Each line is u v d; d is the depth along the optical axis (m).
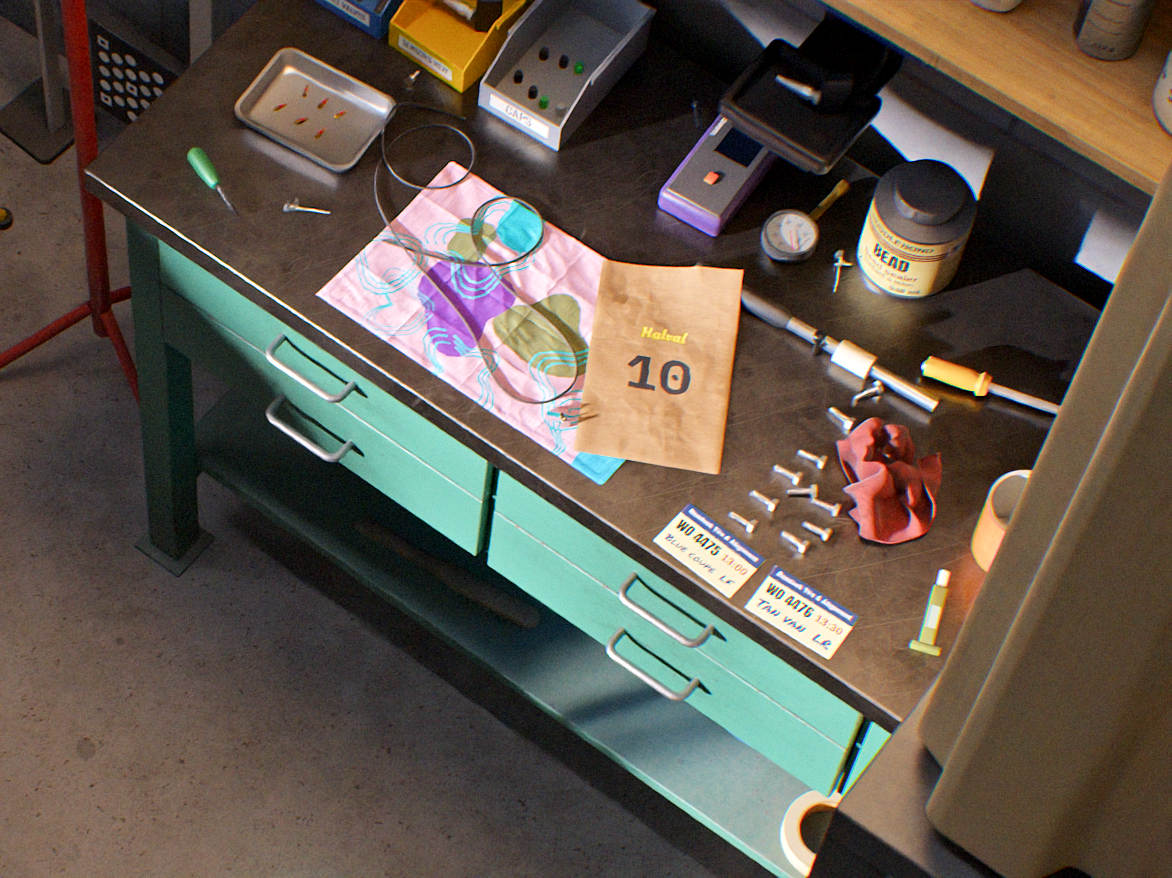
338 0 3.396
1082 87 2.798
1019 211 3.275
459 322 3.209
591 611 3.318
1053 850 1.846
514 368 3.180
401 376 3.177
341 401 3.294
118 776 3.925
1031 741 1.749
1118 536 1.542
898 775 1.945
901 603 3.044
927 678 3.002
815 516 3.094
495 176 3.307
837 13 3.149
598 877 3.857
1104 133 2.771
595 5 3.391
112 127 4.450
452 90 3.366
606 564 3.212
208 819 3.895
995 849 1.873
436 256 3.248
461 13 3.379
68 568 4.079
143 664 4.007
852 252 3.259
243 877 3.855
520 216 3.279
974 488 3.111
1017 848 1.853
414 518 3.867
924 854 1.918
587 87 3.287
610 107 3.355
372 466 3.423
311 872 3.859
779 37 3.335
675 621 3.201
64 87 4.486
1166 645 1.593
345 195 3.294
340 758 3.939
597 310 3.215
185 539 4.052
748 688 3.200
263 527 4.112
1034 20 2.837
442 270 3.242
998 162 3.239
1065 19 2.838
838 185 3.287
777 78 3.159
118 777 3.925
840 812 1.933
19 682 3.993
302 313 3.217
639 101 3.359
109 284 4.008
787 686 3.138
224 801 3.908
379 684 3.993
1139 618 1.583
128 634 4.029
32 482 4.146
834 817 1.943
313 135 3.331
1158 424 1.453
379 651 4.018
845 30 3.244
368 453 3.406
